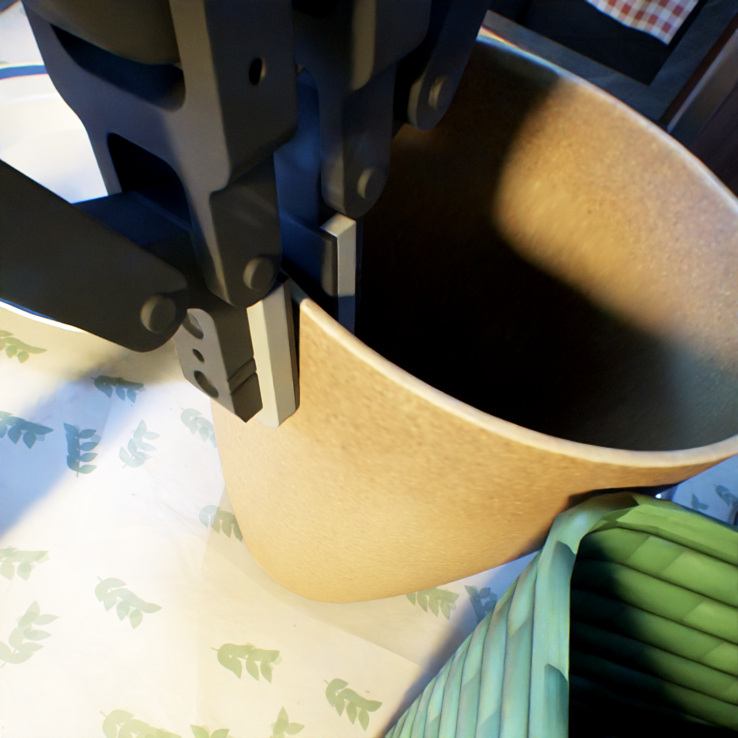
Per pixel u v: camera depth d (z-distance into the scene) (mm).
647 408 202
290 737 239
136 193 99
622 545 138
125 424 285
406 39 90
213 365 121
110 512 263
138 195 99
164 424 291
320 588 232
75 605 241
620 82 1674
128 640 240
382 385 119
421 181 228
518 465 124
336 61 91
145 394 296
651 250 207
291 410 138
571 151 211
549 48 1658
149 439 285
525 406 250
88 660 233
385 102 103
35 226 69
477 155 221
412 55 107
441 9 102
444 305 257
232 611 256
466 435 120
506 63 200
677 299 201
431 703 161
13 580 239
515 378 253
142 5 66
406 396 118
